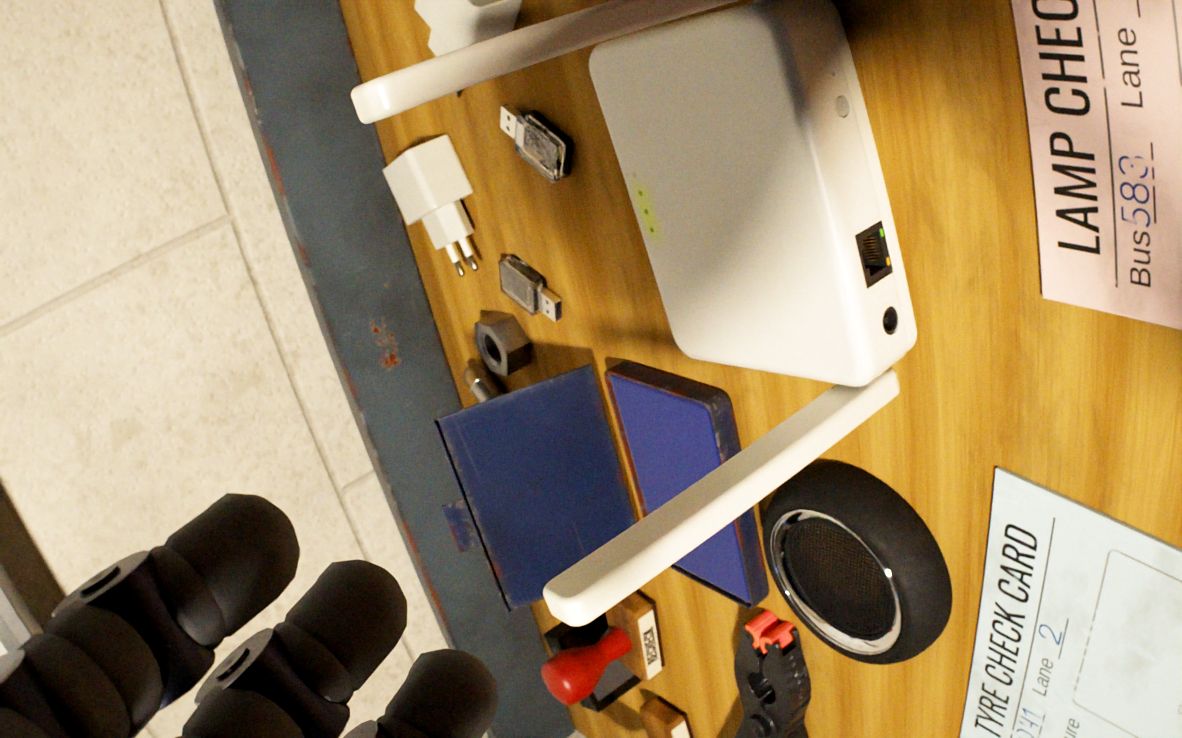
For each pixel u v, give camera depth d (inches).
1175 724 10.31
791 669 17.24
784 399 14.54
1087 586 10.86
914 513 13.12
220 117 20.62
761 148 10.69
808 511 13.97
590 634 23.69
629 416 17.67
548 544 18.91
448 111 18.76
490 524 18.42
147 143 19.72
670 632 21.75
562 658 21.29
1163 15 6.98
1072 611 11.25
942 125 9.88
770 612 17.68
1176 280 8.17
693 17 11.31
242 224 21.71
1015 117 9.04
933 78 9.66
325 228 21.83
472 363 23.68
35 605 20.58
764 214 11.19
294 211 21.25
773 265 11.49
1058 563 11.15
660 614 21.72
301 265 22.08
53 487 20.31
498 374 22.72
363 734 4.70
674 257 13.03
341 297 22.56
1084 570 10.81
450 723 4.79
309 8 20.00
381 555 26.54
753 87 10.31
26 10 17.02
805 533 14.55
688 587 19.98
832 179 10.28
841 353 11.23
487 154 18.32
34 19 17.20
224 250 21.60
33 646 2.79
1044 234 9.34
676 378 16.46
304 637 4.25
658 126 11.96
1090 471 10.25
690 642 21.15
